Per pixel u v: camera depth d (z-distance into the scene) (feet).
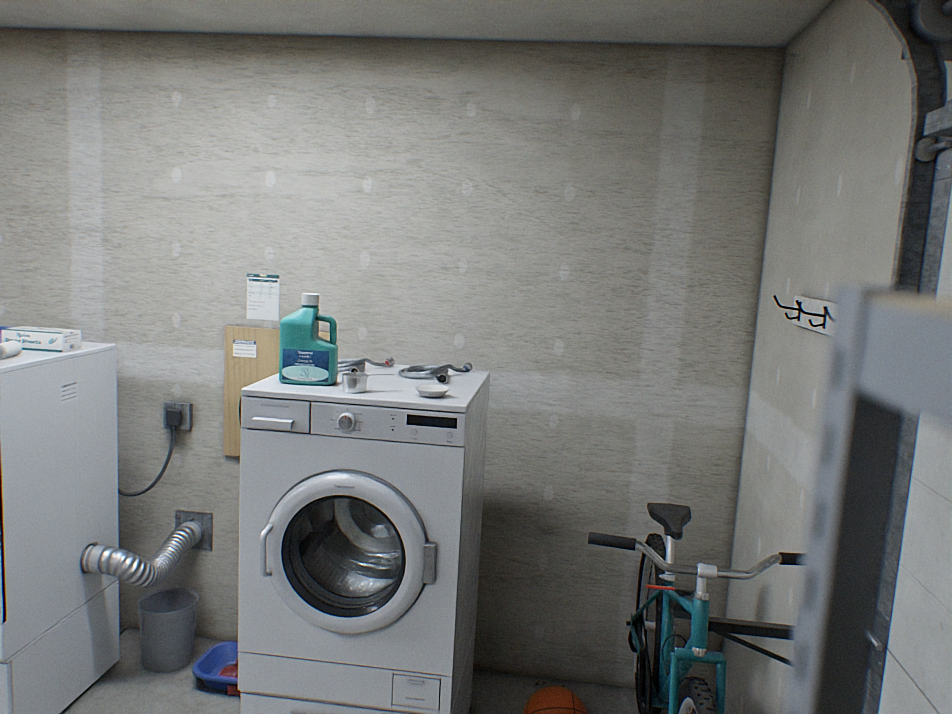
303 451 7.720
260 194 10.570
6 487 8.322
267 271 10.705
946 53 4.915
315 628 7.965
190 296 10.889
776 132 9.672
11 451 8.359
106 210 10.866
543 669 11.007
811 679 1.265
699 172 9.847
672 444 10.355
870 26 6.716
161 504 11.376
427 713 8.015
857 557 1.338
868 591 1.344
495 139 10.095
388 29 9.706
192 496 11.299
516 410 10.548
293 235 10.592
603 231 10.088
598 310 10.233
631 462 10.454
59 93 10.719
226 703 9.991
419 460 7.587
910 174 4.960
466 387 8.422
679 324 10.132
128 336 11.082
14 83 10.777
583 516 10.635
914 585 4.774
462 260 10.360
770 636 7.283
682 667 6.979
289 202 10.537
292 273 10.666
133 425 11.260
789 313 8.544
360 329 10.657
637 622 9.403
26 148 10.885
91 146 10.766
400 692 7.944
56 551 9.242
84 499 9.720
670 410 10.297
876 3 4.867
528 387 10.485
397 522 7.542
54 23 10.307
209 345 10.953
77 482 9.553
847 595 1.349
